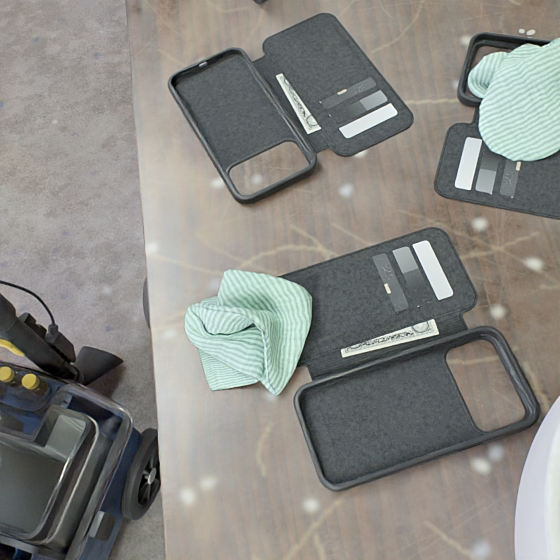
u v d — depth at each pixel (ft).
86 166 5.976
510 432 1.756
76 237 5.685
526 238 2.016
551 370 1.849
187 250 2.099
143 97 2.363
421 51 2.339
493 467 1.759
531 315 1.917
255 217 2.126
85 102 6.274
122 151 6.009
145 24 2.502
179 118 2.312
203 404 1.893
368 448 1.800
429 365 1.876
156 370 1.946
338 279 1.998
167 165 2.237
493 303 1.941
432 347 1.892
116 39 6.560
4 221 5.812
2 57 6.587
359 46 2.367
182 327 1.994
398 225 2.070
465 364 1.875
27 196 5.898
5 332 3.792
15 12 6.818
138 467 4.299
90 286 5.483
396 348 1.908
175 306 2.024
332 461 1.795
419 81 2.287
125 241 5.628
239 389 1.901
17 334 3.867
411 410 1.830
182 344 1.972
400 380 1.867
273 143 2.228
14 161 6.065
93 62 6.465
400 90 2.279
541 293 1.941
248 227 2.113
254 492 1.784
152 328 2.001
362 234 2.068
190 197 2.177
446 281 1.972
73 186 5.900
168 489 1.806
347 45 2.362
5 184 5.970
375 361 1.862
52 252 5.645
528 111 2.115
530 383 1.839
